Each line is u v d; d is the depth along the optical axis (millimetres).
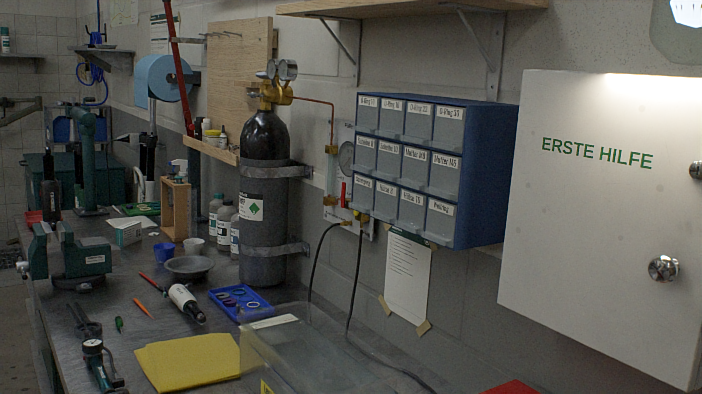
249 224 1590
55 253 1563
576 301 766
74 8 4576
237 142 1910
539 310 819
